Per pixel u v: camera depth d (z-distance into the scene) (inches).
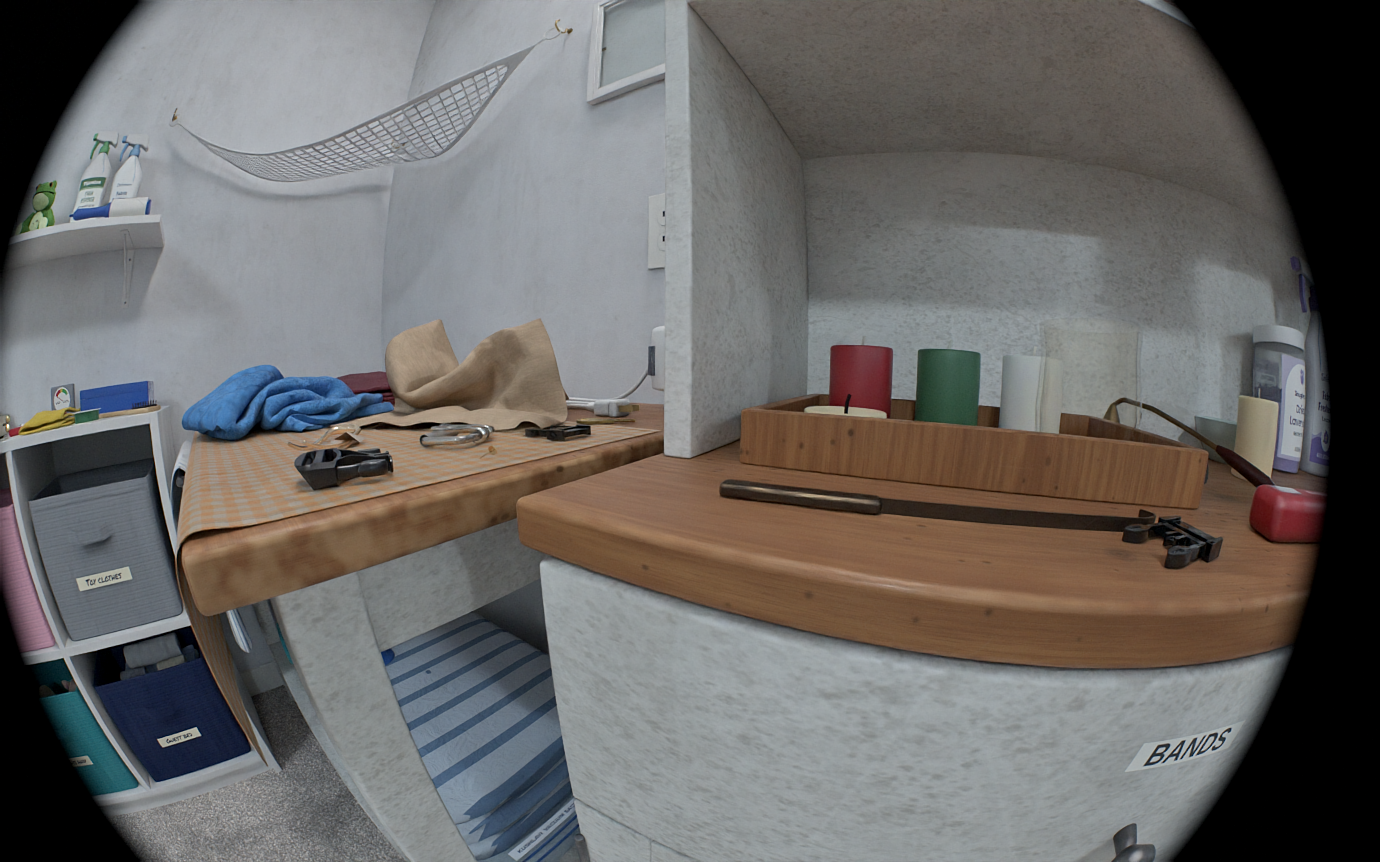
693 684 5.39
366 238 39.46
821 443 8.25
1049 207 11.80
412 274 38.14
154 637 18.26
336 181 34.54
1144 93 4.22
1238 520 2.68
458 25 32.49
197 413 9.81
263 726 24.61
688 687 5.44
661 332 19.33
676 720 5.65
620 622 5.94
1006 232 13.21
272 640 29.38
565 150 25.95
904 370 16.67
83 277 11.85
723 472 8.51
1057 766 2.66
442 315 35.45
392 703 6.91
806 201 17.77
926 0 5.88
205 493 5.07
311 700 6.06
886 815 3.94
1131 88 4.51
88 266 12.11
